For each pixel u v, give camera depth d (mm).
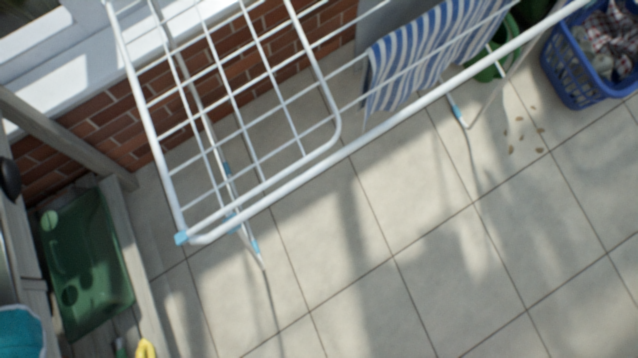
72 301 1240
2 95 1005
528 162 1701
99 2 1151
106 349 1393
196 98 1314
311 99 1799
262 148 1758
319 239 1664
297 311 1606
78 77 1193
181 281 1648
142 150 1648
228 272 1649
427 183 1698
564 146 1710
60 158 1411
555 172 1688
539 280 1598
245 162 1747
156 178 1746
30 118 1096
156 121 1539
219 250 1670
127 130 1489
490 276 1608
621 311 1562
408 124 1757
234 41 1409
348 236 1663
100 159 1442
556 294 1584
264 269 1647
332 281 1626
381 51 836
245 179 1731
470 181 1693
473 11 892
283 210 1696
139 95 823
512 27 1513
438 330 1572
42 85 1192
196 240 754
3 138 949
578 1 830
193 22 1219
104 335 1403
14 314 753
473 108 1762
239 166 1744
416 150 1731
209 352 1585
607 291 1580
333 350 1570
